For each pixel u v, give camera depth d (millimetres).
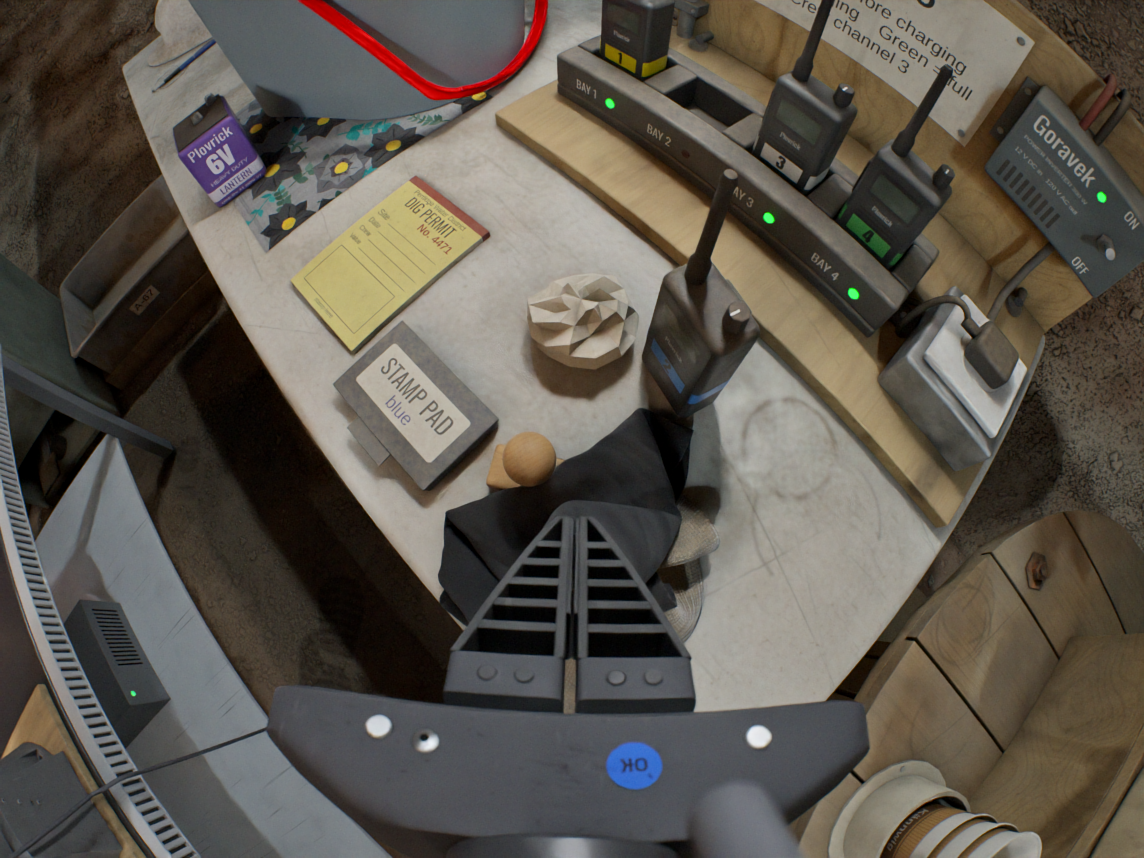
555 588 148
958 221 413
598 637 131
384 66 405
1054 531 397
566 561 157
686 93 417
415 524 371
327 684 1011
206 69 551
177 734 756
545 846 72
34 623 359
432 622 1052
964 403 317
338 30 351
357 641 1039
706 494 375
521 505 339
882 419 370
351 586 1071
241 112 503
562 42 515
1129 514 700
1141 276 540
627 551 231
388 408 376
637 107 398
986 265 413
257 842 701
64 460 1095
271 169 467
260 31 349
